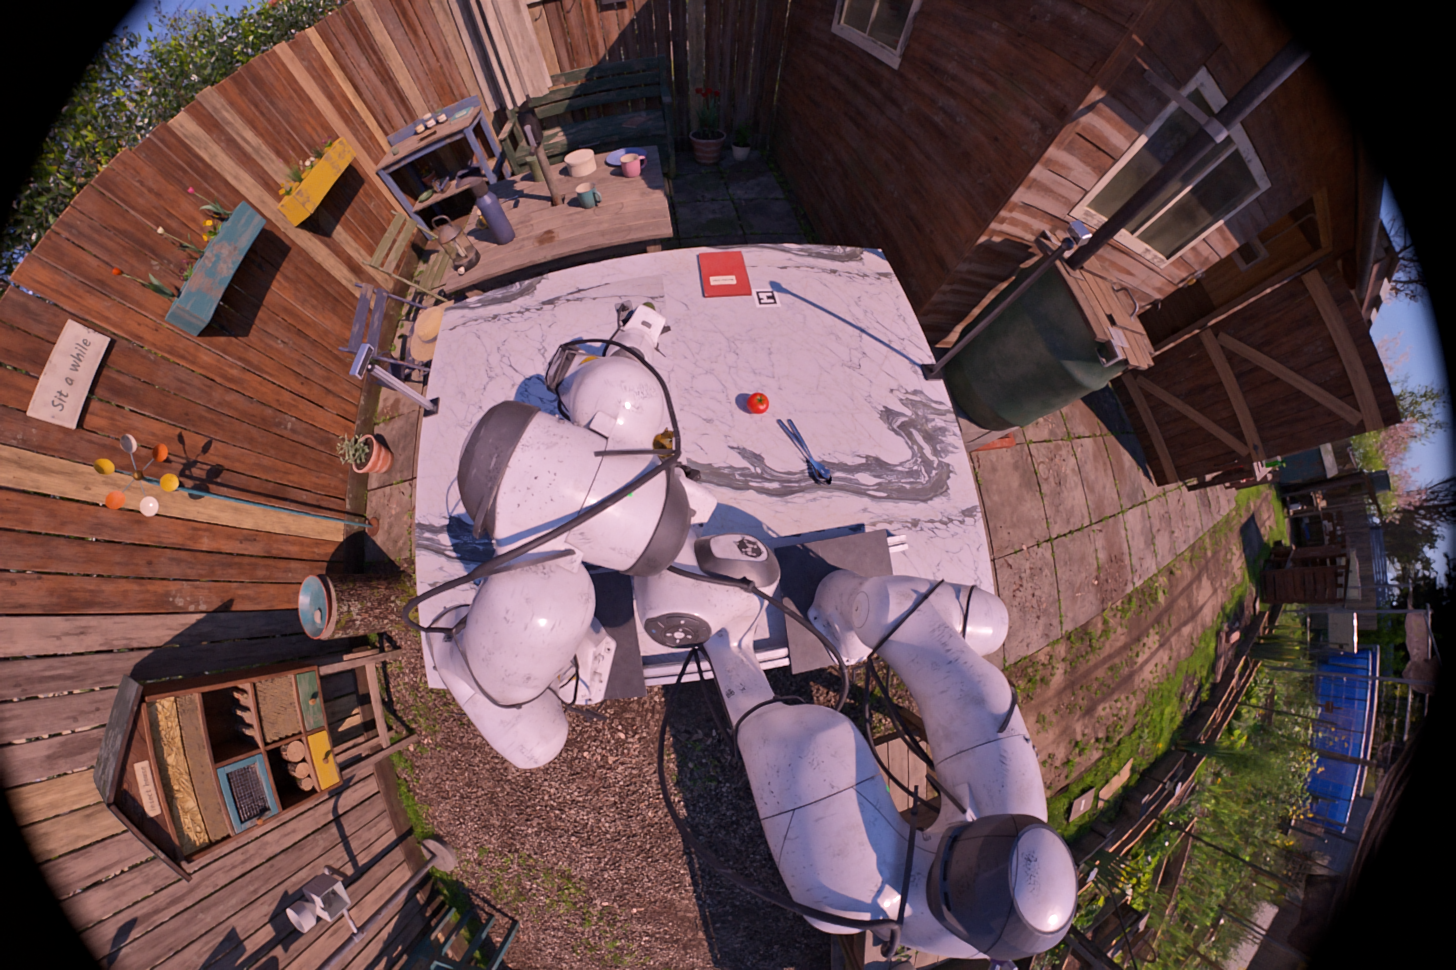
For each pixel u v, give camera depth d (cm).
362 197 116.7
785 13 96.3
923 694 30.8
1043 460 160.7
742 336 89.8
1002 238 73.8
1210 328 74.8
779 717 25.6
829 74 101.4
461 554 78.4
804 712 25.2
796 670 69.9
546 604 21.9
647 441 31.5
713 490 81.8
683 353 88.6
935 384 88.3
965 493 82.2
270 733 54.3
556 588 22.9
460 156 159.9
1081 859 91.2
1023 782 17.3
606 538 25.8
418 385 166.8
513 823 122.8
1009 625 142.8
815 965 101.7
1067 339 63.4
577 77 126.5
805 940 107.6
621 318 63.0
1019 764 18.6
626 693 68.8
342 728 102.0
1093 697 131.4
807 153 159.2
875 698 137.7
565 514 23.9
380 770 114.2
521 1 30.6
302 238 84.8
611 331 90.1
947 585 38.0
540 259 96.1
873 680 139.6
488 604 21.2
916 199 95.5
